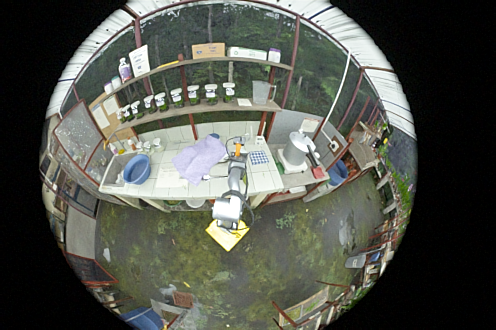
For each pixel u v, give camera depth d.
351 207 1.217
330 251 0.846
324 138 0.974
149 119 0.574
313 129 1.041
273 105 0.658
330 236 1.011
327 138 0.924
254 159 0.868
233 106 0.610
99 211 1.071
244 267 0.945
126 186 0.684
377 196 1.101
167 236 1.144
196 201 1.247
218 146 0.843
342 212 1.212
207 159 0.786
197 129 0.948
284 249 1.050
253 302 0.577
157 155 0.900
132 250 0.876
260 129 0.977
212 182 0.750
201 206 1.215
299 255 0.954
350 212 1.160
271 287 0.713
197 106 0.619
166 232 1.177
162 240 1.095
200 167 0.790
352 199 1.318
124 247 0.856
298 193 1.331
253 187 0.729
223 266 0.957
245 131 1.022
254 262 0.982
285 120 0.953
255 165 0.841
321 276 0.609
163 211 1.359
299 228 1.206
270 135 1.105
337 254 0.757
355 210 1.147
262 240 1.162
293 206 1.425
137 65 0.308
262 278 0.824
